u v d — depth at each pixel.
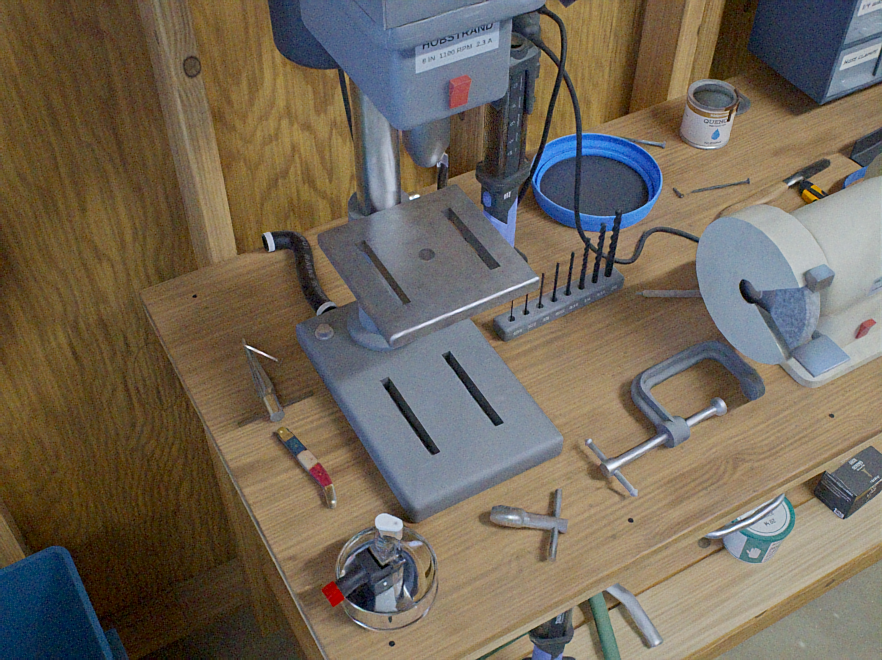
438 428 1.157
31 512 1.661
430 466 1.123
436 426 1.159
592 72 1.636
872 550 1.833
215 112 1.337
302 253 1.355
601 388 1.239
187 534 1.910
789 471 1.161
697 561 1.810
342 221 1.432
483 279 1.030
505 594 1.060
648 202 1.409
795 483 1.186
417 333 0.992
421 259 1.068
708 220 1.436
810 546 1.821
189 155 1.252
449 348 1.234
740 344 1.205
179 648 1.952
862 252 1.136
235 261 1.379
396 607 1.014
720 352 1.250
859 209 1.156
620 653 1.689
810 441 1.189
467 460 1.128
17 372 1.457
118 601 1.941
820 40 1.493
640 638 1.707
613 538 1.104
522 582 1.070
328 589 0.999
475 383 1.199
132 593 1.947
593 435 1.193
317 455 1.173
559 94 1.632
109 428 1.624
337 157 1.490
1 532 1.522
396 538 0.979
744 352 1.204
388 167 1.061
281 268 1.371
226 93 1.326
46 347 1.454
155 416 1.658
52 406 1.533
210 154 1.264
